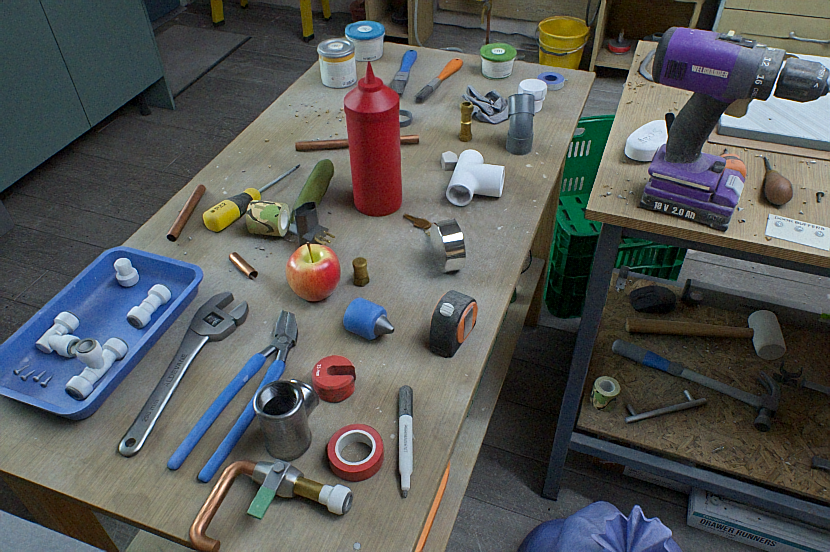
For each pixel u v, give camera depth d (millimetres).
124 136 2617
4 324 1892
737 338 1491
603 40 2938
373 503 702
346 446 752
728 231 892
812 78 747
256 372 827
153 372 835
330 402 797
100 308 912
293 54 3127
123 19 2397
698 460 1272
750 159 1014
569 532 1152
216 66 3046
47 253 2113
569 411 1258
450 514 1190
